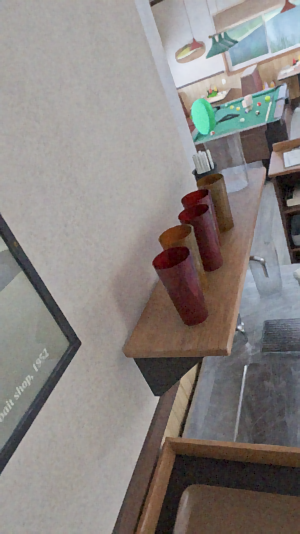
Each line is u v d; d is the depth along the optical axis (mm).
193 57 7961
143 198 1025
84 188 783
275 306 1459
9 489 526
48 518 582
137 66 1101
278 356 1242
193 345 734
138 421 856
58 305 642
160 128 1198
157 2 7570
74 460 651
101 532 690
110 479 735
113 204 880
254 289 1598
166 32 7858
